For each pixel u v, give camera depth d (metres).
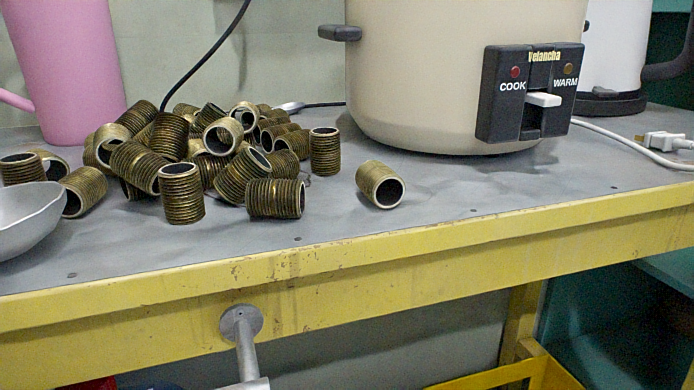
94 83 0.498
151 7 0.601
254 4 0.638
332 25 0.456
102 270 0.270
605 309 1.141
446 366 1.074
